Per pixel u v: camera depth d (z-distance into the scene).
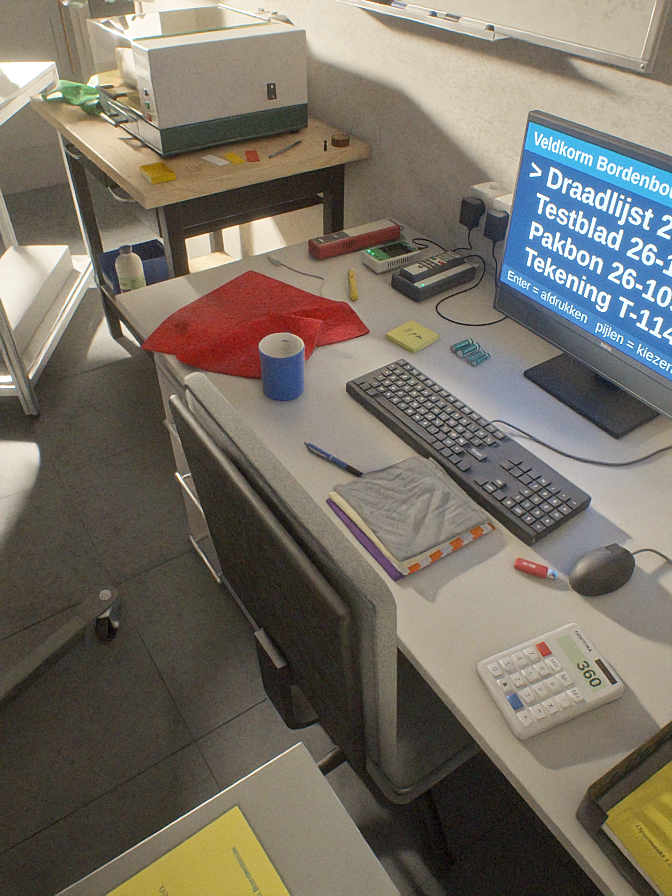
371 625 0.630
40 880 1.260
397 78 1.566
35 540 1.892
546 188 1.118
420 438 1.078
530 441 1.110
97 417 2.300
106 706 1.528
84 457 2.150
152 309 1.416
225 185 1.578
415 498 0.989
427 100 1.511
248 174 1.595
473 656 0.815
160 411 2.326
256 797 0.691
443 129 1.504
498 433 1.082
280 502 0.707
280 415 1.156
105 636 1.610
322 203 1.875
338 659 0.672
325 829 0.668
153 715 1.513
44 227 3.445
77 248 3.262
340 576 0.638
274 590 0.796
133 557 1.851
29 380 2.217
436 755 1.001
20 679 1.469
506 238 1.239
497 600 0.876
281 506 0.706
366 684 0.722
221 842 0.657
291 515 0.693
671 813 0.672
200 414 0.828
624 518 0.984
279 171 1.637
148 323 1.374
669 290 0.998
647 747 0.687
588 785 0.700
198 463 0.852
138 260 2.240
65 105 2.002
